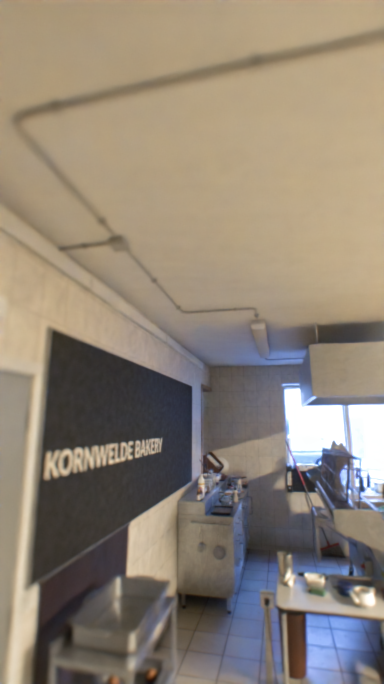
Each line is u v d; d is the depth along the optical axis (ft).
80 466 6.442
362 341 13.483
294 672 8.436
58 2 2.568
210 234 5.824
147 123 3.647
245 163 4.216
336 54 2.940
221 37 2.815
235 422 18.918
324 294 8.540
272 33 2.783
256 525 17.606
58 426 5.863
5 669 4.564
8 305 4.990
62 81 3.185
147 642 5.103
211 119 3.598
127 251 6.279
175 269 7.163
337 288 8.154
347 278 7.585
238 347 14.594
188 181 4.537
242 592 12.865
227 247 6.257
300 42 2.848
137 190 4.715
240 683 8.296
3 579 4.635
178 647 9.665
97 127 3.696
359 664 8.926
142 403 9.533
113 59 2.990
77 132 3.759
